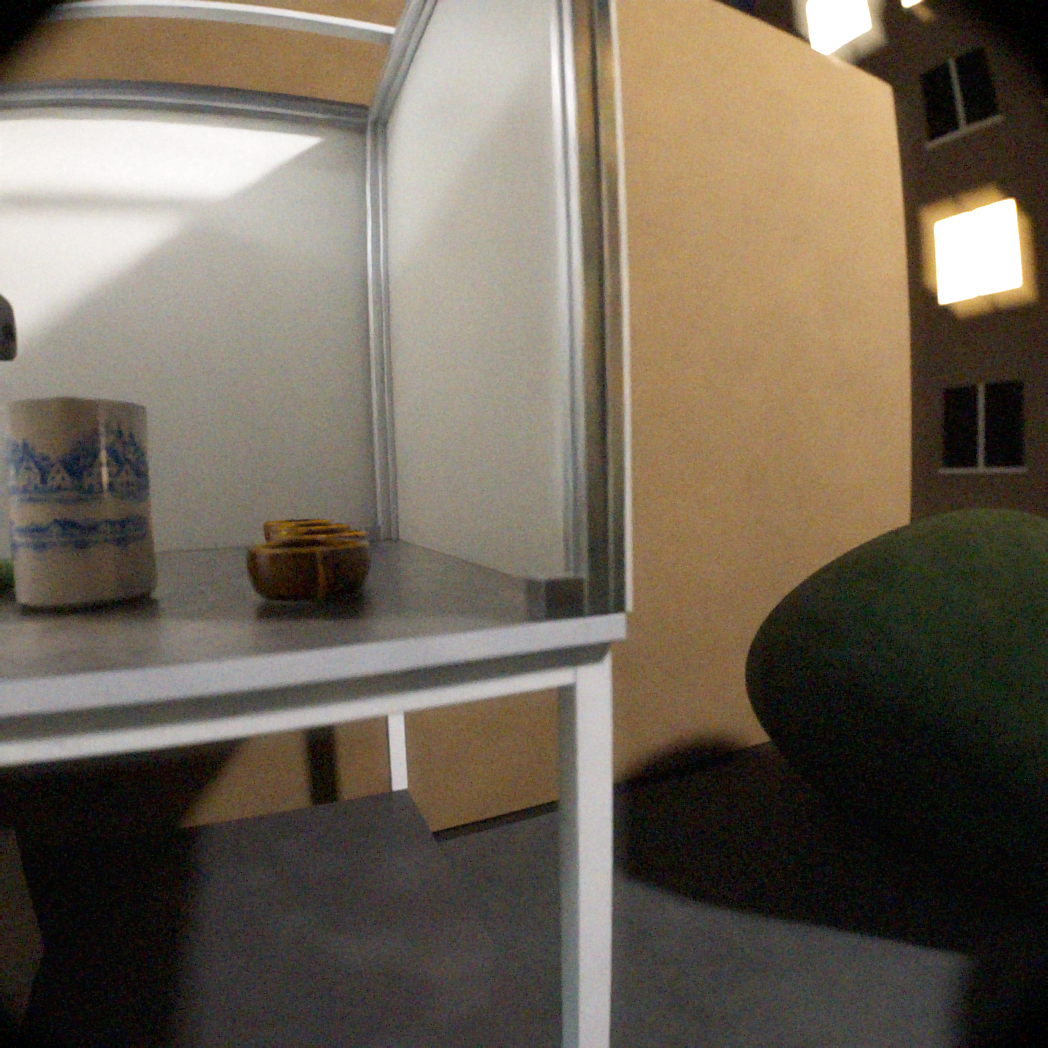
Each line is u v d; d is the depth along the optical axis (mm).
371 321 1355
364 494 1410
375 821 1300
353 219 1352
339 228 1342
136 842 1190
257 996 802
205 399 1265
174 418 1244
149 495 684
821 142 2114
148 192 1183
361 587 664
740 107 1944
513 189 708
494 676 508
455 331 938
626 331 521
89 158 1130
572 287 526
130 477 642
